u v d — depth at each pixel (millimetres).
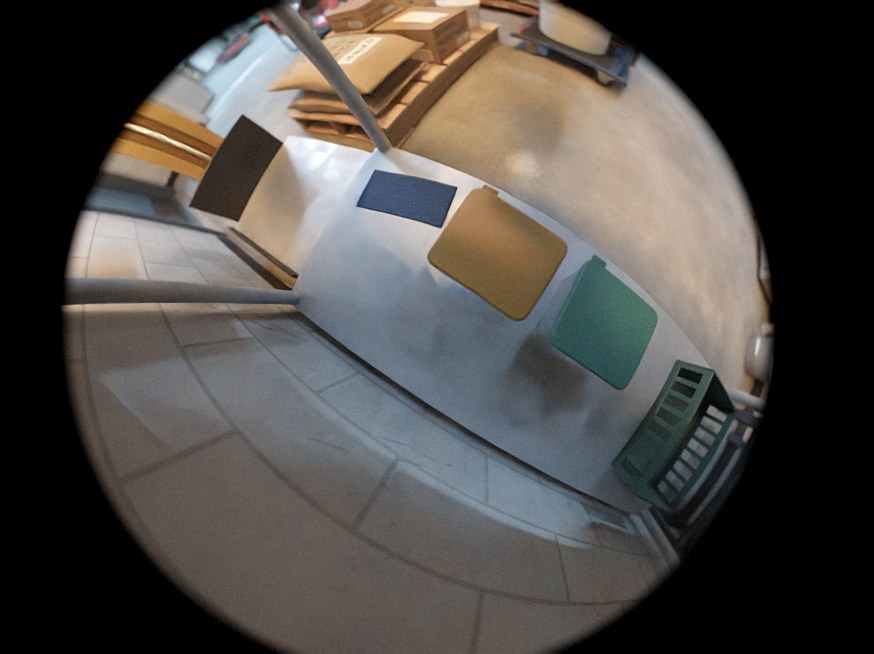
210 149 545
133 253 340
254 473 221
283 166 755
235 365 367
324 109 661
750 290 377
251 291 501
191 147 445
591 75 529
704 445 306
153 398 185
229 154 578
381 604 139
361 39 411
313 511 224
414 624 121
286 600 99
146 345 231
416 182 580
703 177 428
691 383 338
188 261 547
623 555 282
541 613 145
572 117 612
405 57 465
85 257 156
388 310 620
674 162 488
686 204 505
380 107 596
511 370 558
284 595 104
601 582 198
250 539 142
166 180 1207
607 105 548
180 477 142
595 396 507
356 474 323
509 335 555
